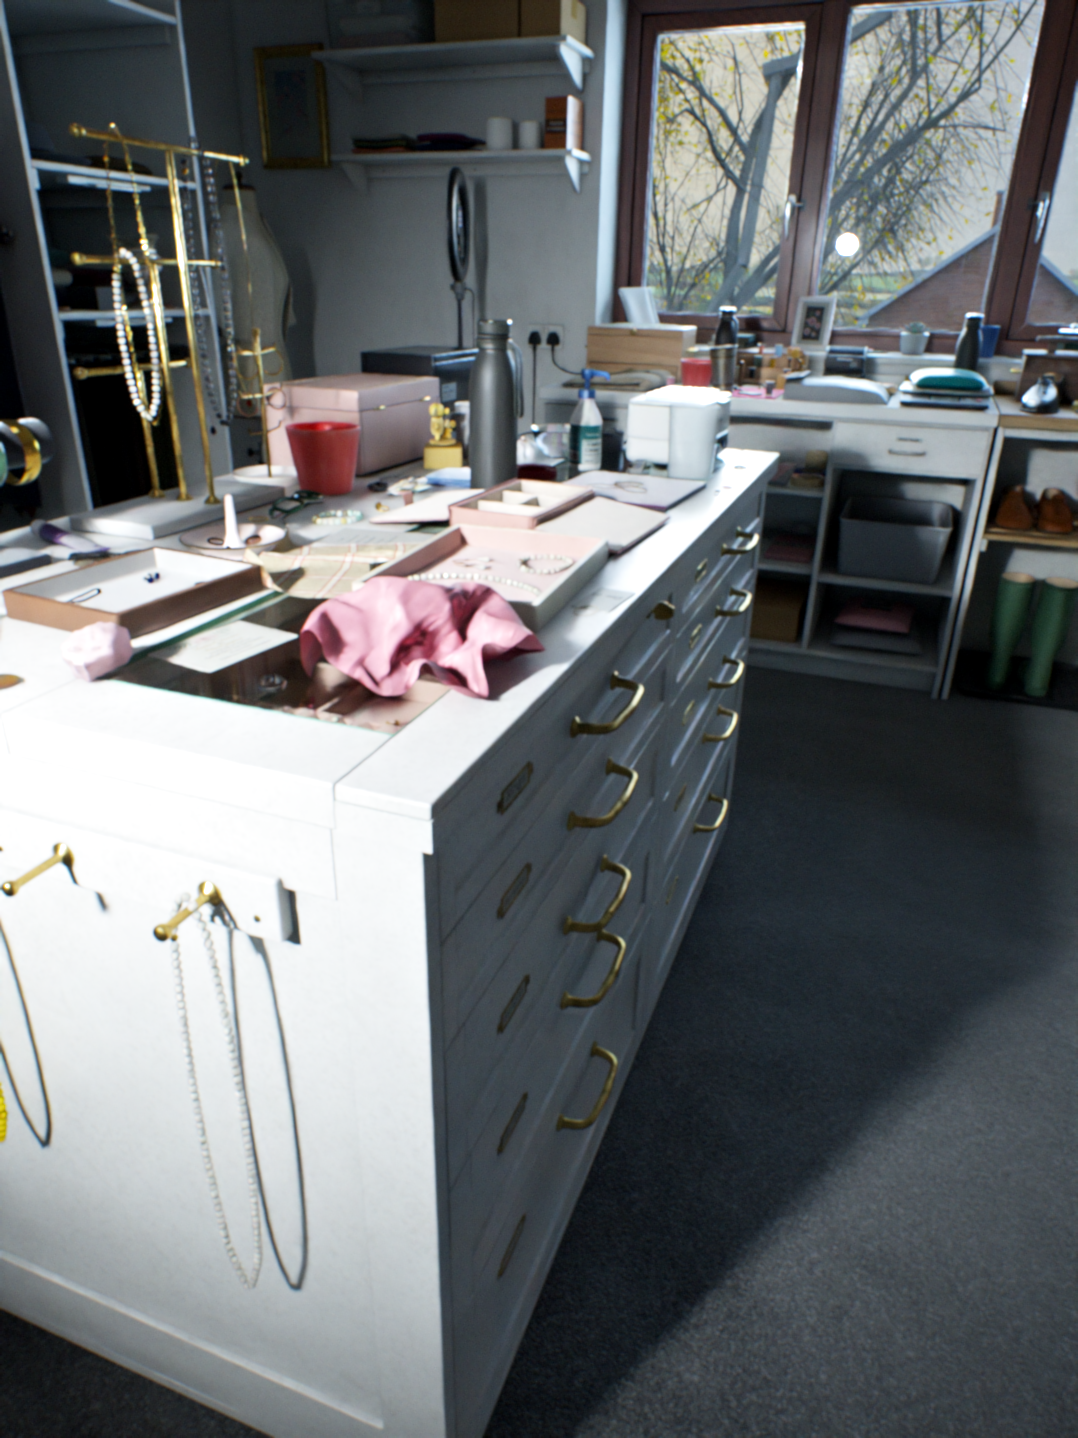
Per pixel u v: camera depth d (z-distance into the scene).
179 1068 0.843
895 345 3.459
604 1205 1.393
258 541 1.138
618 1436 1.115
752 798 2.505
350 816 0.624
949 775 2.644
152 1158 0.917
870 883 2.158
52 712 0.712
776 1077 1.625
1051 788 2.586
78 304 2.635
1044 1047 1.701
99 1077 0.894
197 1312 1.003
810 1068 1.645
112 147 2.871
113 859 0.738
